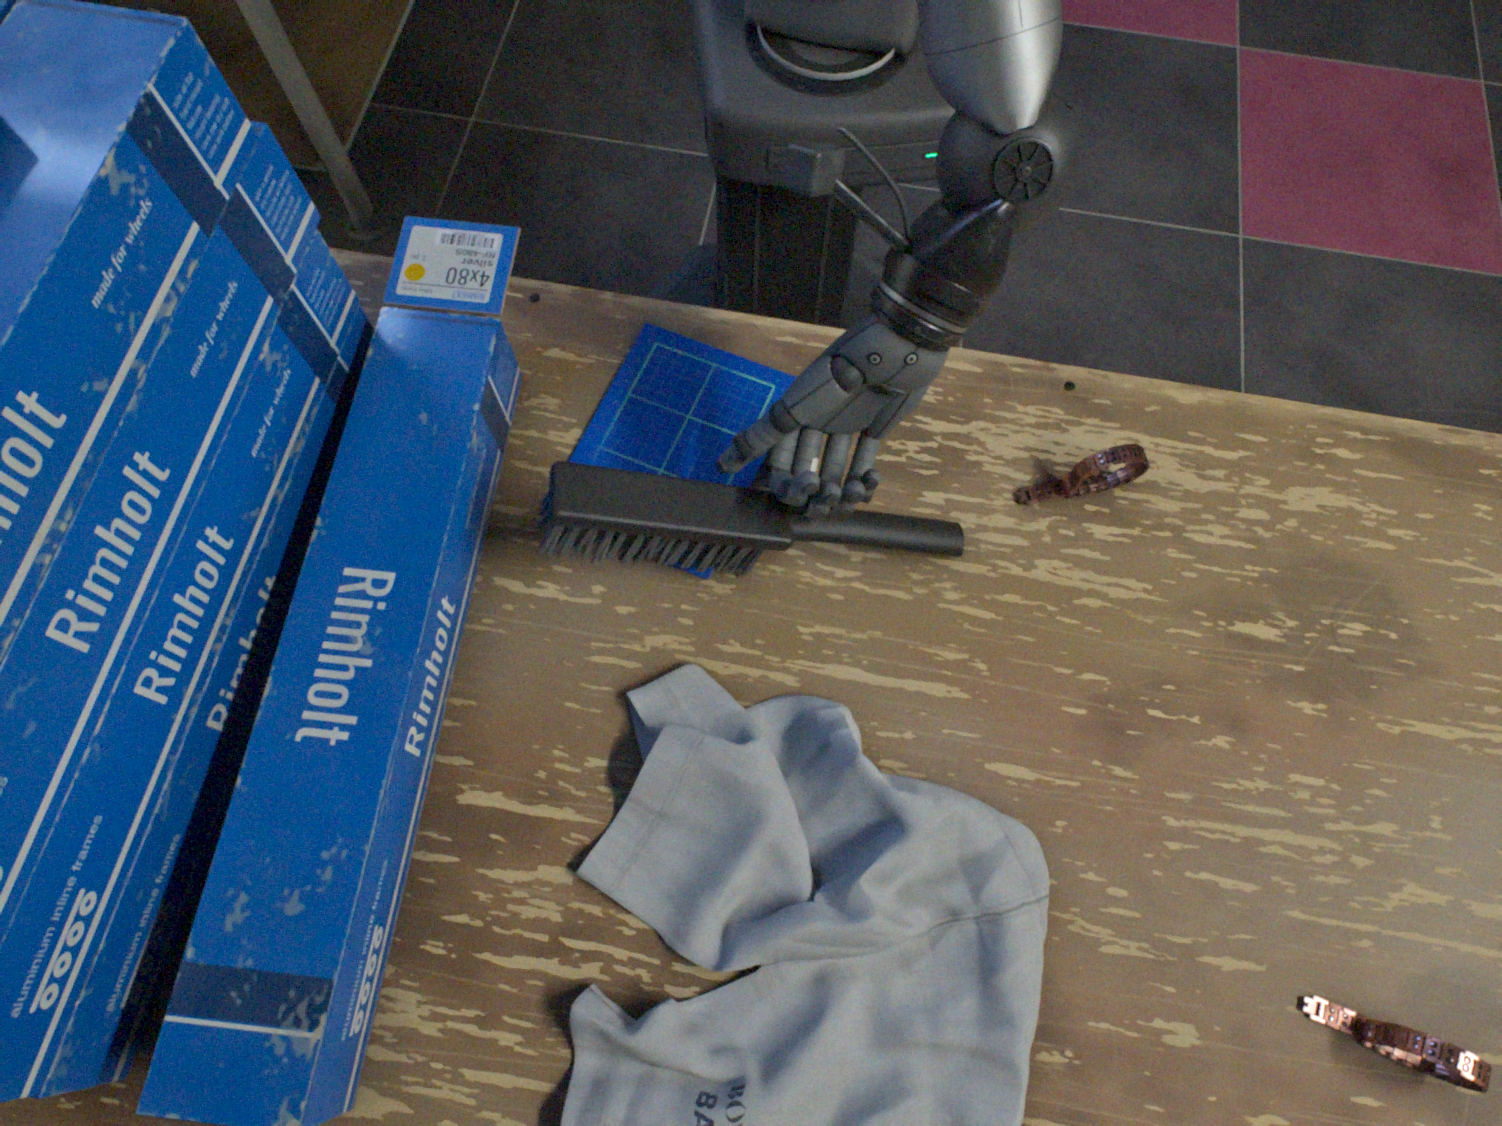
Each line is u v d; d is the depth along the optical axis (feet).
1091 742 2.097
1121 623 2.201
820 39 2.523
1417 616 2.221
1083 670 2.157
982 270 1.671
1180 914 1.968
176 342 1.609
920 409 2.401
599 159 6.022
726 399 2.387
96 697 1.564
